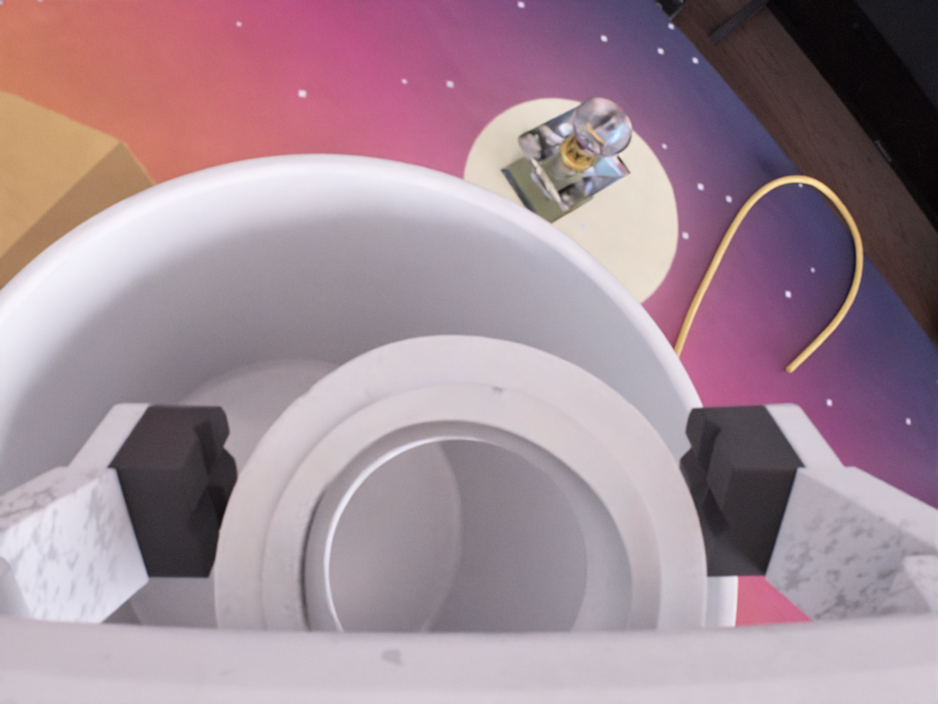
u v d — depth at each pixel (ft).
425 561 1.519
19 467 0.755
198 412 0.308
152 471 0.272
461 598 1.437
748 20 3.245
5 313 0.563
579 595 0.988
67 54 1.511
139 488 0.276
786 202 2.007
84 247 0.593
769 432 0.297
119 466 0.272
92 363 0.832
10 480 0.736
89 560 0.266
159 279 0.778
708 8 3.183
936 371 2.068
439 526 1.541
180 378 1.265
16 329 0.595
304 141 1.632
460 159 1.735
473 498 1.469
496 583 1.296
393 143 1.694
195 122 1.568
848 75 2.995
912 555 0.235
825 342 1.955
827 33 2.941
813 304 1.967
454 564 1.532
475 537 1.461
